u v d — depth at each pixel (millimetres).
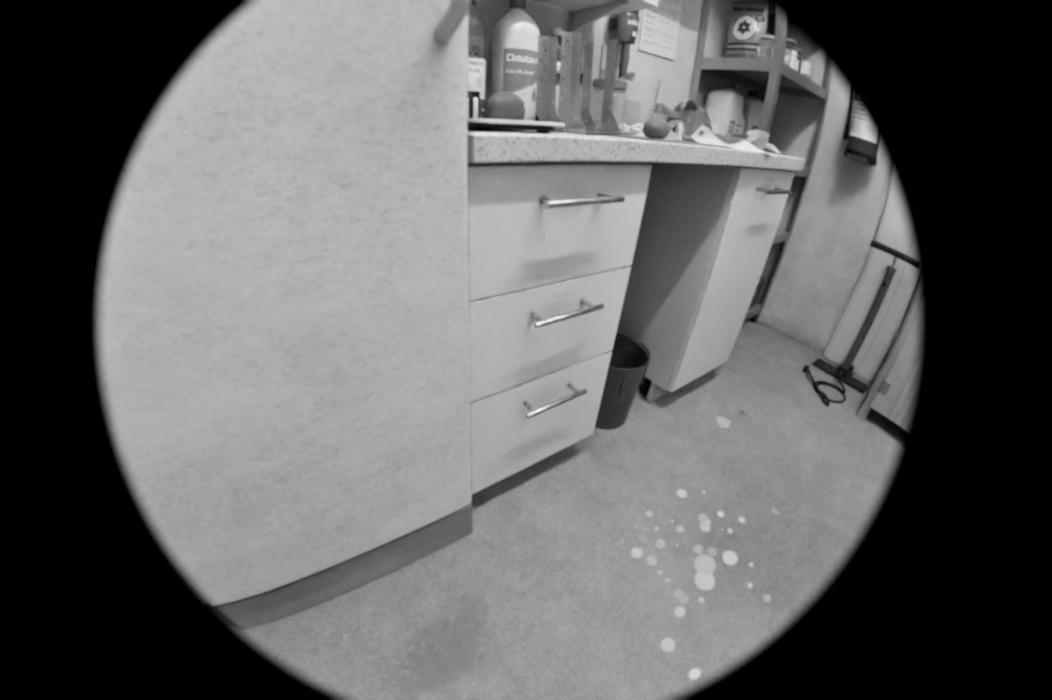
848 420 1243
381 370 494
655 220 1111
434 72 362
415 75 354
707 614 703
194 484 413
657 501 966
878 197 1304
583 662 631
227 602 525
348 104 334
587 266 710
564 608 726
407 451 591
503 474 888
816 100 1412
